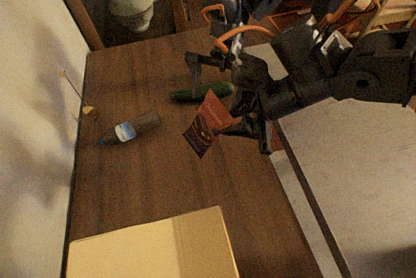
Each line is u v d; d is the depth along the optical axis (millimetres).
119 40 1201
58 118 660
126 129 662
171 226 241
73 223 573
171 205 576
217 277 211
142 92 816
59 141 637
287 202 553
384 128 616
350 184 540
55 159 600
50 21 748
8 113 479
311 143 611
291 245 501
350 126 630
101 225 564
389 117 634
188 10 2694
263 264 486
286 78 365
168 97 790
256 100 391
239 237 520
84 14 929
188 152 659
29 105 550
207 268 216
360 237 476
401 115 634
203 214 245
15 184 454
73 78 814
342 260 465
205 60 529
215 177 607
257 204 557
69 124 712
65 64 780
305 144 611
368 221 492
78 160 678
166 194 593
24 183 477
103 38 1225
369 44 274
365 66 266
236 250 505
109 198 602
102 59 949
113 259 228
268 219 536
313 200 547
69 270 226
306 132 632
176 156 655
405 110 642
